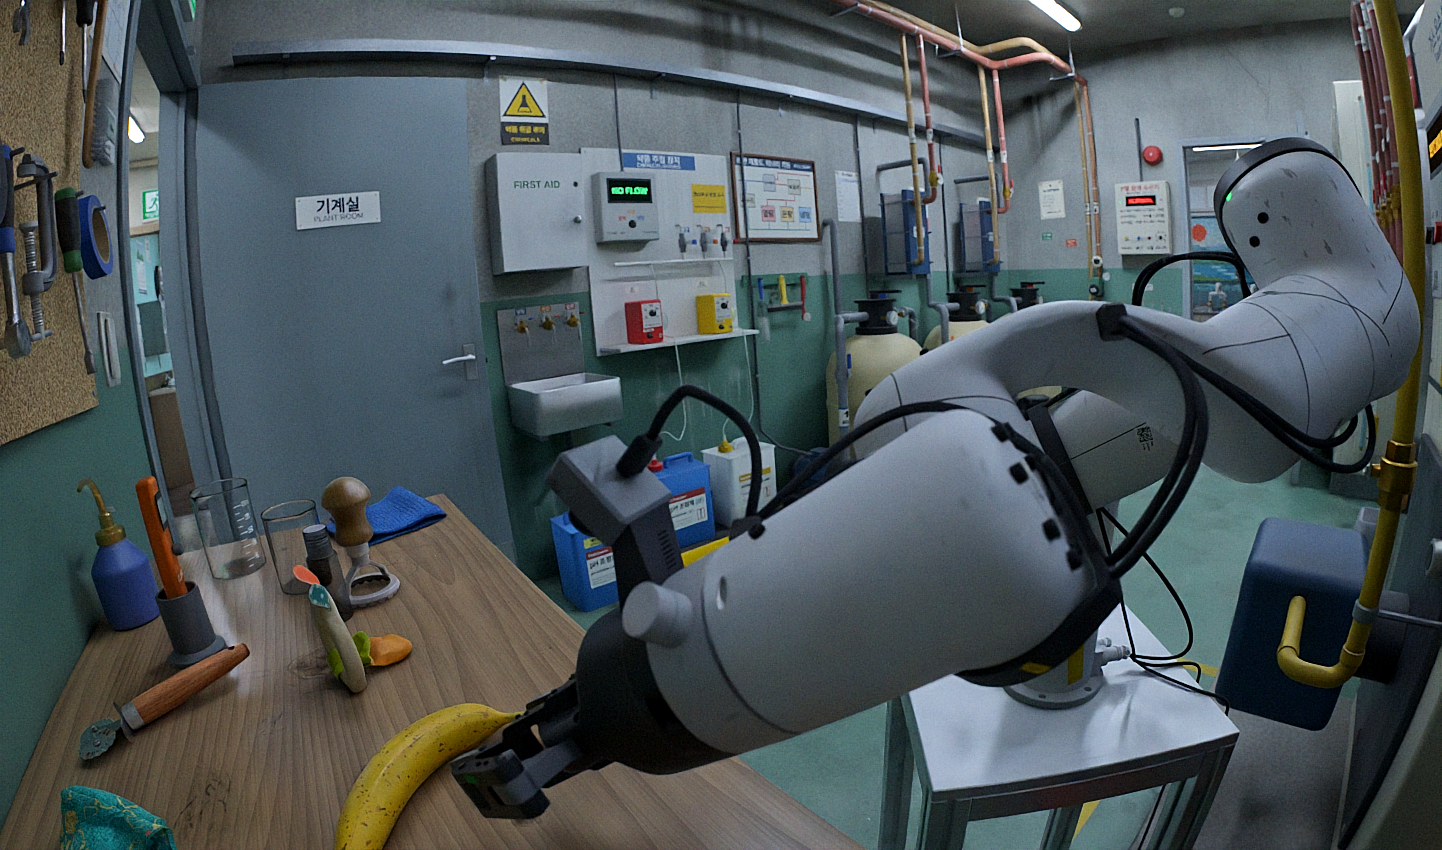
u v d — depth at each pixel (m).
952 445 0.163
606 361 2.694
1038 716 0.564
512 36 2.226
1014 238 4.736
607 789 0.337
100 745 0.282
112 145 0.661
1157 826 0.525
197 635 0.437
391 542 0.755
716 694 0.188
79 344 0.548
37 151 0.399
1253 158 0.262
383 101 1.858
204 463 1.639
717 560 0.209
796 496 0.213
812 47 3.259
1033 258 4.640
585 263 2.421
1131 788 0.479
